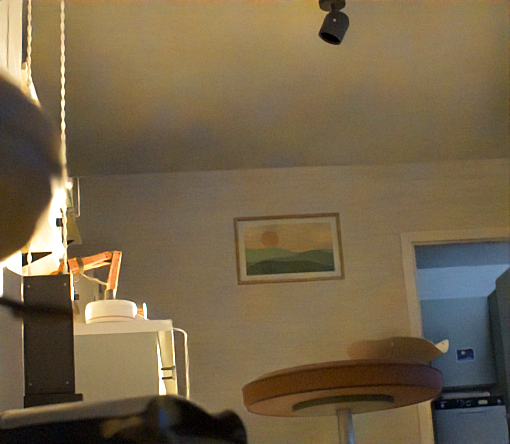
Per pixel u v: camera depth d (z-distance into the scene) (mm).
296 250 6481
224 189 6578
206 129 5983
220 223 6514
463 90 5697
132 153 6247
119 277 6385
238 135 6098
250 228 6506
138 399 1182
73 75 5220
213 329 6324
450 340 8683
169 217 6508
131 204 6519
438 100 5805
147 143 6118
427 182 6660
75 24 4734
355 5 4744
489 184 6678
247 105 5710
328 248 6495
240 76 5366
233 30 4897
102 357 2960
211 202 6549
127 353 2967
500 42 5174
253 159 6472
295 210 6562
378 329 6374
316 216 6538
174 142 6132
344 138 6246
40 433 1179
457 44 5171
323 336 6345
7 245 697
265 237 6494
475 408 8302
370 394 1871
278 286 6419
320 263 6465
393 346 1886
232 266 6440
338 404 1875
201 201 6548
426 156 6614
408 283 6451
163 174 6585
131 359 2963
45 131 618
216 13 4734
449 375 8599
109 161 6342
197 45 5014
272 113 5833
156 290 6374
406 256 6499
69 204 4428
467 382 8590
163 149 6222
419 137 6305
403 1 4733
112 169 6470
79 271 3266
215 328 6326
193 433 1240
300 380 1802
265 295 6399
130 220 6490
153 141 6096
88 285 4965
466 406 8300
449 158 6673
